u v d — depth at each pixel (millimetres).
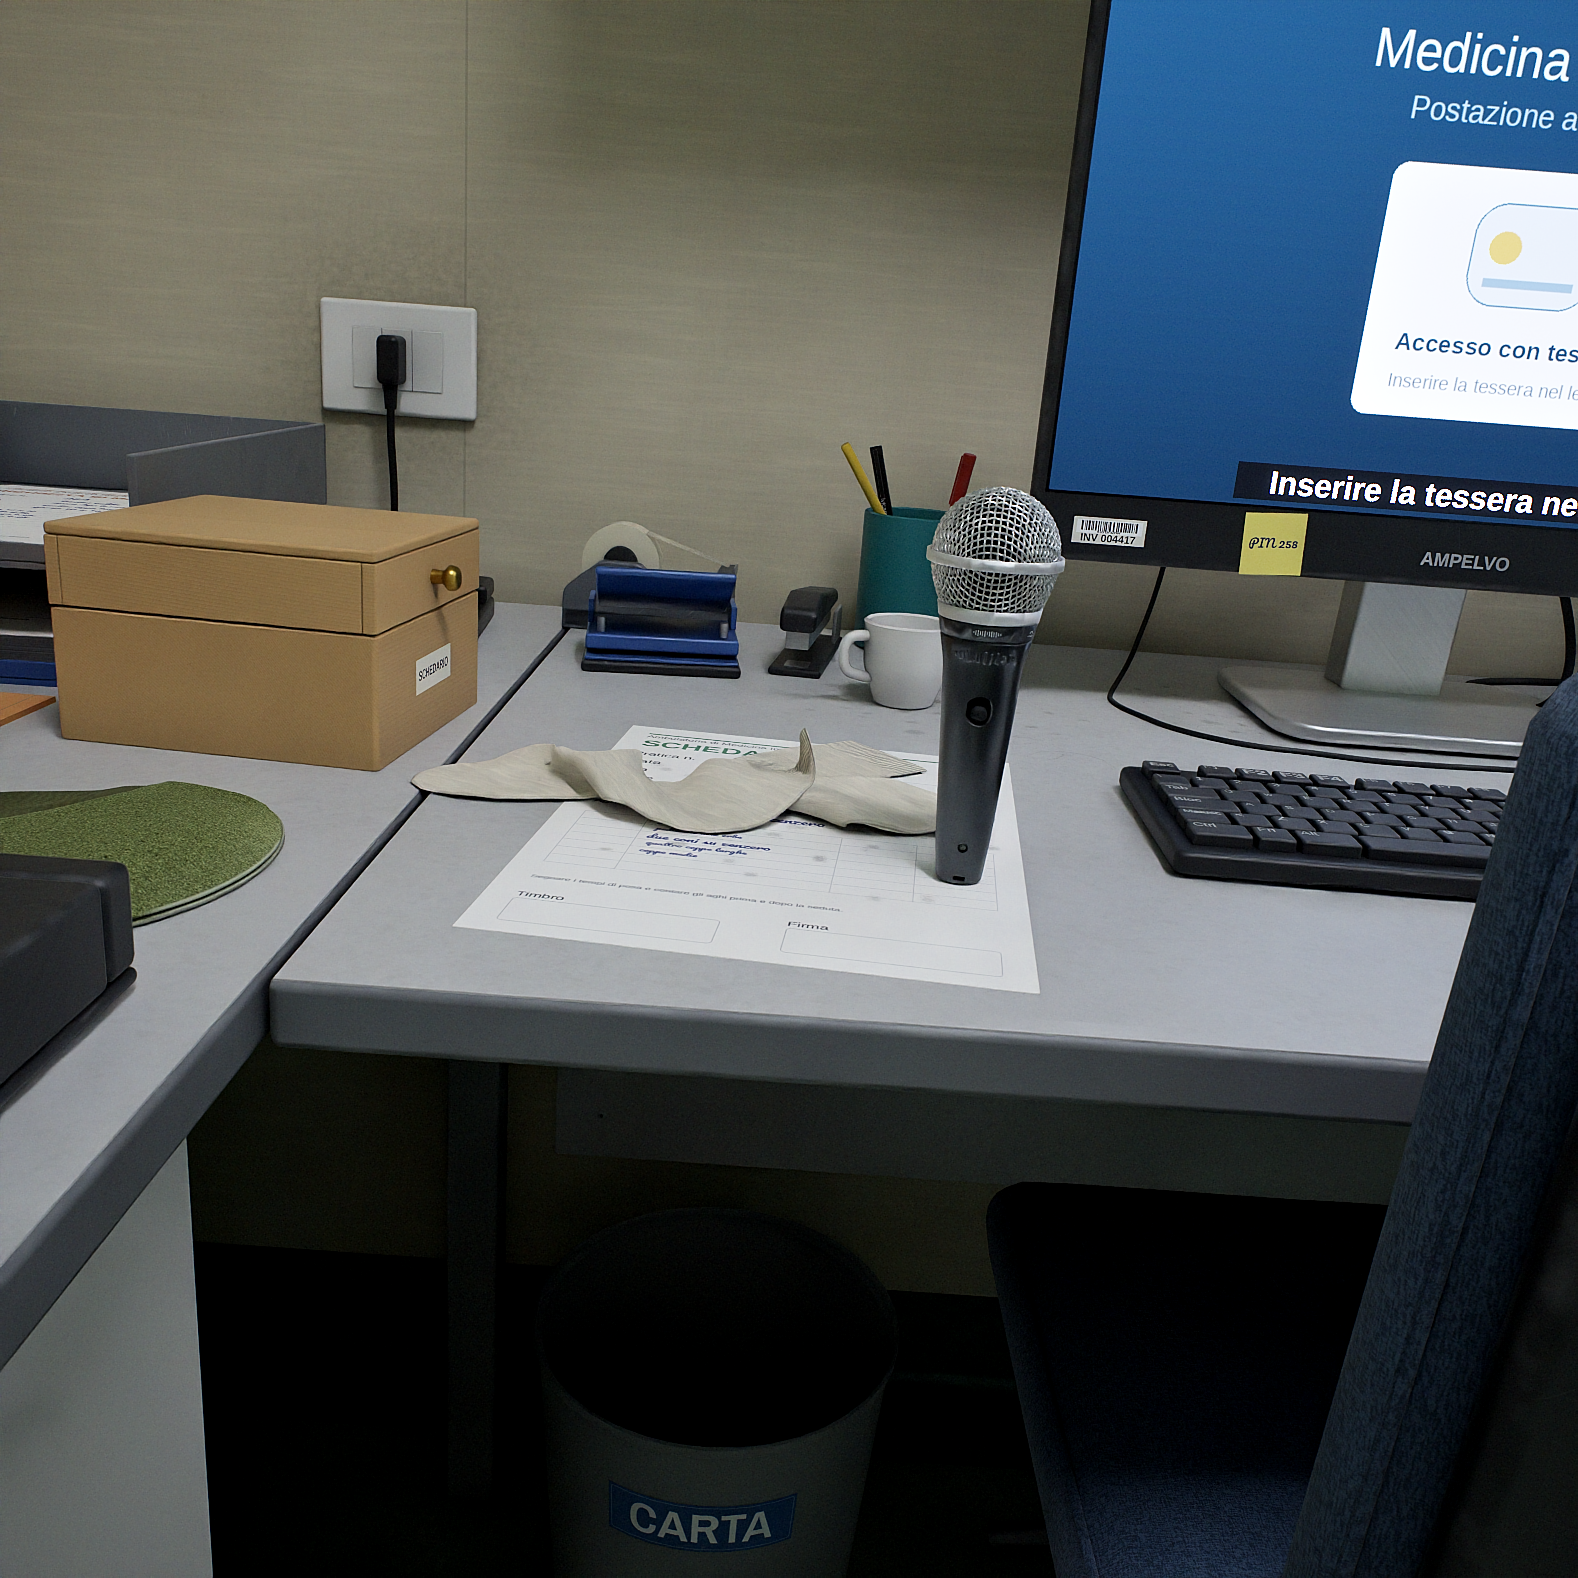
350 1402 1282
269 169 1047
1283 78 785
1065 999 482
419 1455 1228
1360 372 833
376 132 1038
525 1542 1148
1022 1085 459
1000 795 707
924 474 1106
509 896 533
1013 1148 1152
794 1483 905
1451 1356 368
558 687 859
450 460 1108
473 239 1059
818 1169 1160
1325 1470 404
